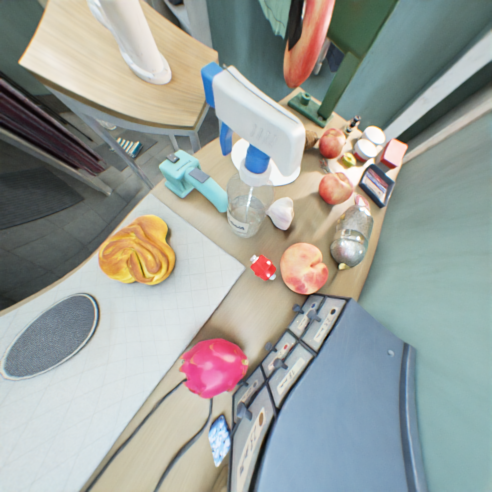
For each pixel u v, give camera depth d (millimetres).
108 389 187
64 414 181
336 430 127
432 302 171
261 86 1341
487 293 155
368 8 284
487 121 326
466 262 177
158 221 231
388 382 144
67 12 353
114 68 345
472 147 299
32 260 939
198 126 376
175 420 197
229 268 258
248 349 242
